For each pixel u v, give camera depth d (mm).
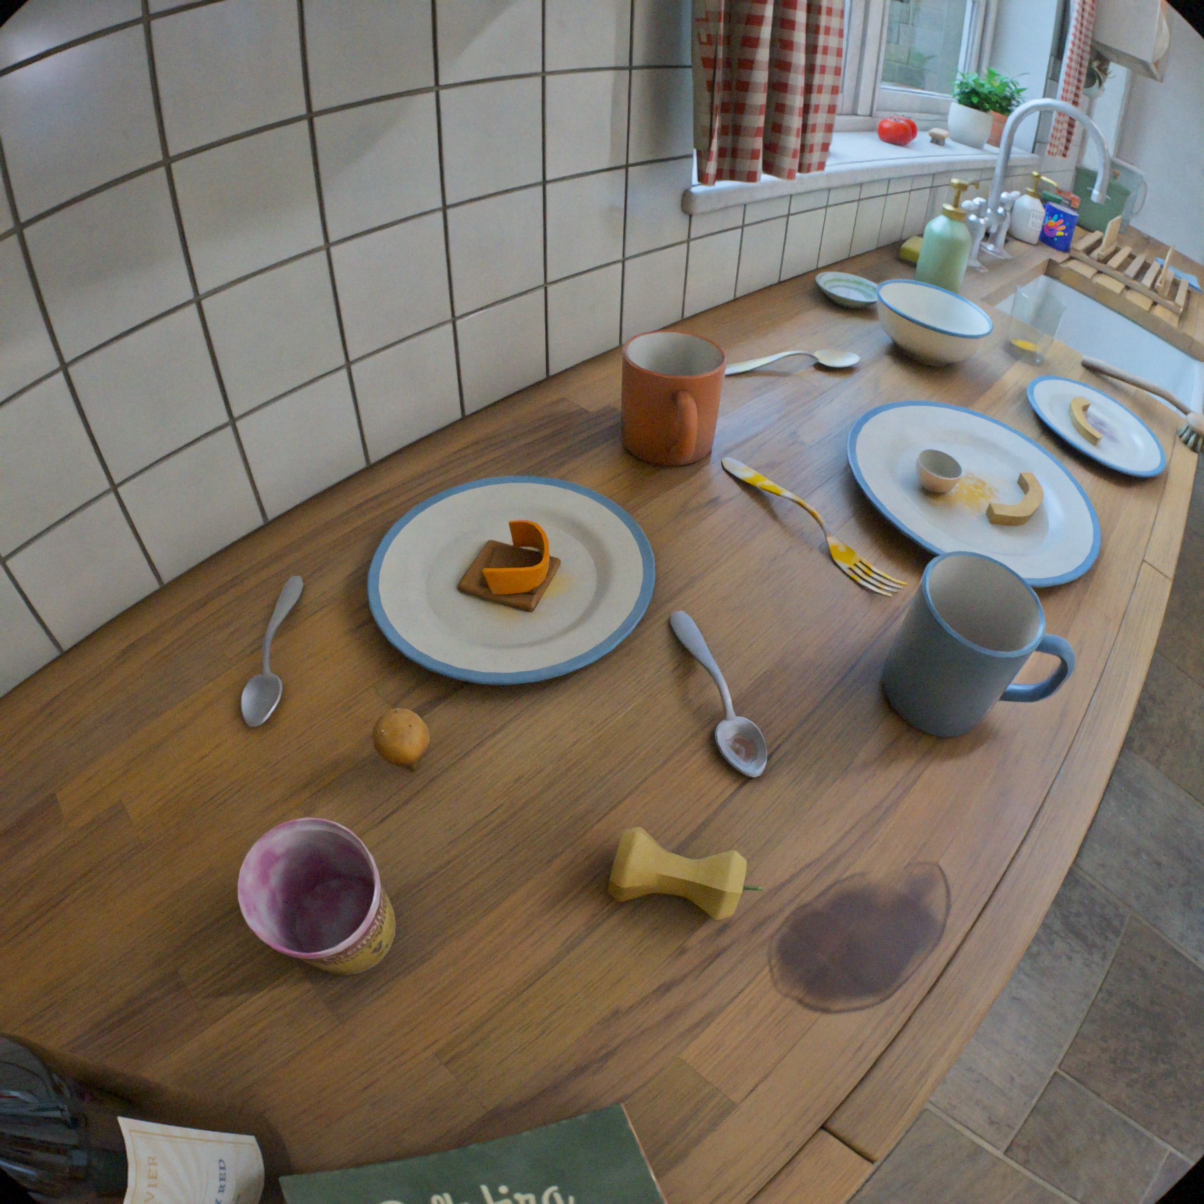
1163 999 983
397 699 445
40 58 218
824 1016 313
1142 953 1067
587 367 722
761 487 579
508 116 480
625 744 427
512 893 362
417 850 376
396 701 444
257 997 309
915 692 415
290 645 471
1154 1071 876
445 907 354
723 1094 287
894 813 393
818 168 674
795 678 461
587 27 465
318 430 540
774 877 369
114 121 280
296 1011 306
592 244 632
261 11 297
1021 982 1074
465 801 399
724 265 794
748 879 368
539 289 623
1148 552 560
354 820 386
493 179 512
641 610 475
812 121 625
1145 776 1366
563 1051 303
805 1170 255
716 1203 246
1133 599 516
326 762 411
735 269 814
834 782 409
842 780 410
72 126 261
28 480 368
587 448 625
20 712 416
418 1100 281
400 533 524
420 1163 192
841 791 405
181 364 418
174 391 425
